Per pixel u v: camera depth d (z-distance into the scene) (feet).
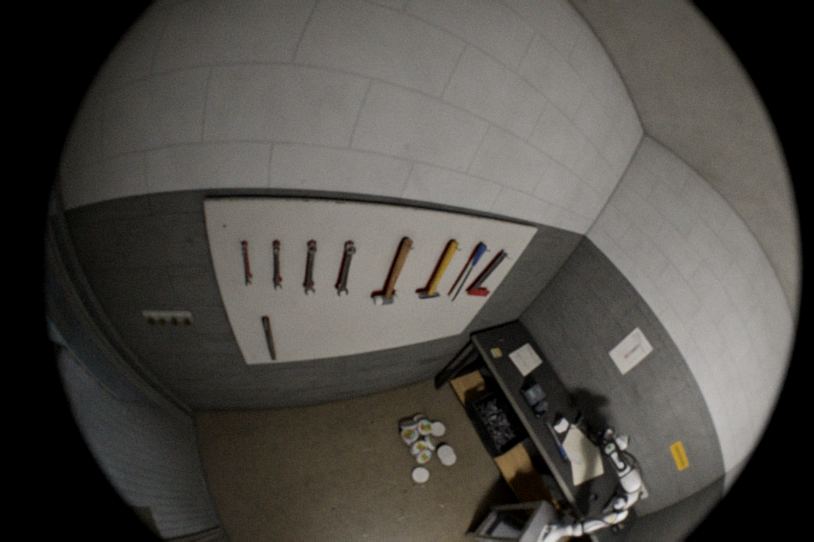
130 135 0.625
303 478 3.925
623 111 2.691
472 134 2.254
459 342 6.285
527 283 5.508
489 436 5.693
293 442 4.592
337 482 4.203
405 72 1.566
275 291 2.474
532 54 1.690
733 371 1.349
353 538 2.981
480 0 1.139
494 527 3.529
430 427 6.096
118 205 0.853
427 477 4.985
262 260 2.132
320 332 3.351
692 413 2.091
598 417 4.439
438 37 1.389
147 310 1.653
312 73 1.287
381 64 1.445
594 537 1.731
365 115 1.732
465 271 3.781
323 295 2.858
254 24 0.744
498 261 3.821
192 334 2.323
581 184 3.672
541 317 6.387
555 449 3.880
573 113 2.450
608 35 1.299
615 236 4.519
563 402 5.034
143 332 1.756
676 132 2.071
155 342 1.983
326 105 1.531
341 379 5.083
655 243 3.621
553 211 3.868
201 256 1.805
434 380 7.782
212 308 2.267
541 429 4.262
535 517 2.836
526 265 4.813
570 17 1.302
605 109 2.550
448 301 4.219
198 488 2.036
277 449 4.232
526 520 4.128
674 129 2.057
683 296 2.982
